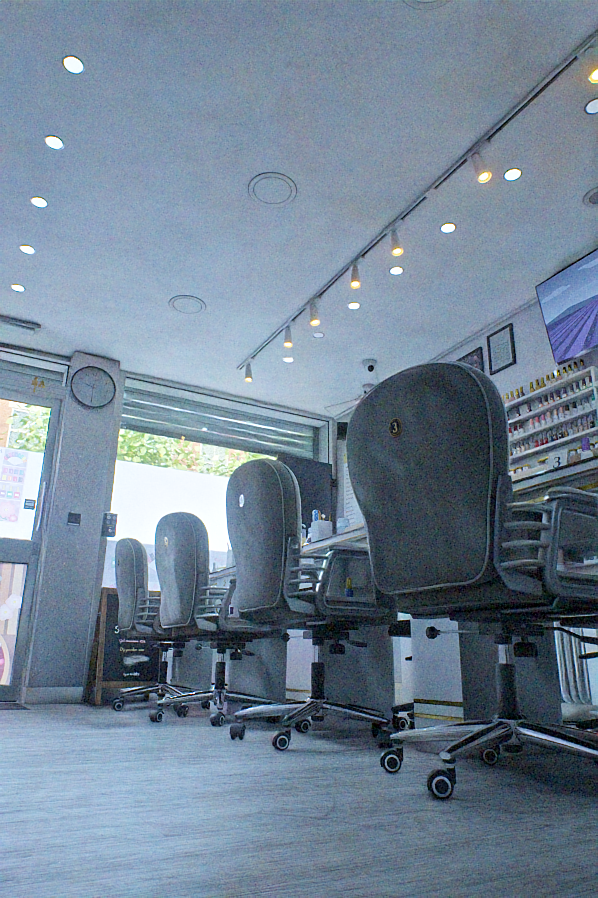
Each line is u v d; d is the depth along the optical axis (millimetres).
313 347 4692
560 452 1790
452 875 828
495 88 2574
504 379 4171
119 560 3891
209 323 4382
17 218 3370
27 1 2261
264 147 2884
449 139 2826
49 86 2594
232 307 4181
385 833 1032
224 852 915
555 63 2464
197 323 4384
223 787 1396
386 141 2841
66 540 4384
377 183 3089
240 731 2259
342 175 3042
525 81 2541
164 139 2848
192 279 3883
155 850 920
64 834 998
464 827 1078
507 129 2769
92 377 4778
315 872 832
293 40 2388
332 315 4260
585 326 3531
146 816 1122
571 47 2399
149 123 2765
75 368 4752
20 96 2642
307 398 5590
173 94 2622
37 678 4066
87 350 4787
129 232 3467
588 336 3516
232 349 4739
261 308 4188
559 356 3678
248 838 990
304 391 5448
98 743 2121
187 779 1486
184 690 3822
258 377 5195
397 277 3833
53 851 908
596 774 1642
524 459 3903
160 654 4324
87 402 4707
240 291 4001
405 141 2840
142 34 2374
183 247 3585
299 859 887
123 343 4674
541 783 1501
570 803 1283
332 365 4969
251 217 3337
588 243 3502
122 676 4145
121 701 3557
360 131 2790
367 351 4740
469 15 2287
